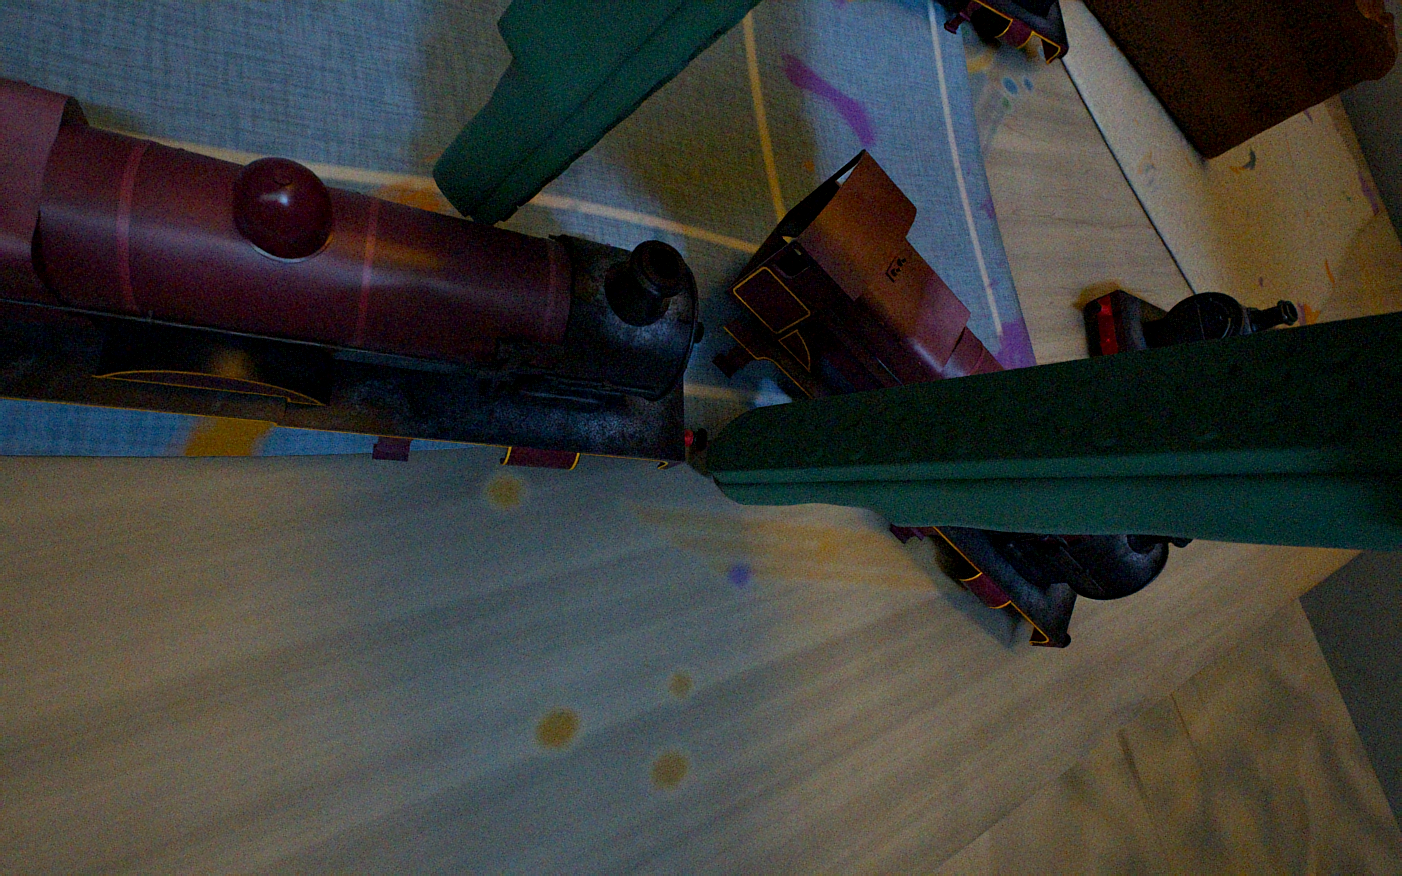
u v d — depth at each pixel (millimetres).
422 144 125
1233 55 279
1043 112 251
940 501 89
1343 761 357
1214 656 219
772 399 151
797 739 135
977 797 155
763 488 114
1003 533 150
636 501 130
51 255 66
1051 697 176
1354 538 61
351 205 79
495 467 118
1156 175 284
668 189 151
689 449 139
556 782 111
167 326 80
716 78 168
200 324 78
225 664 93
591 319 90
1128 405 71
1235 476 62
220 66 111
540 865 107
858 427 101
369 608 103
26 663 84
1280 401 61
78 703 85
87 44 102
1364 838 348
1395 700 491
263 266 73
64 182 65
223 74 111
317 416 93
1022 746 166
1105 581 146
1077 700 181
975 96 229
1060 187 244
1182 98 298
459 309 83
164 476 95
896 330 123
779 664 137
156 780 87
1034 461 75
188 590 93
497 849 104
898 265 124
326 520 103
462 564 112
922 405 94
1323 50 266
